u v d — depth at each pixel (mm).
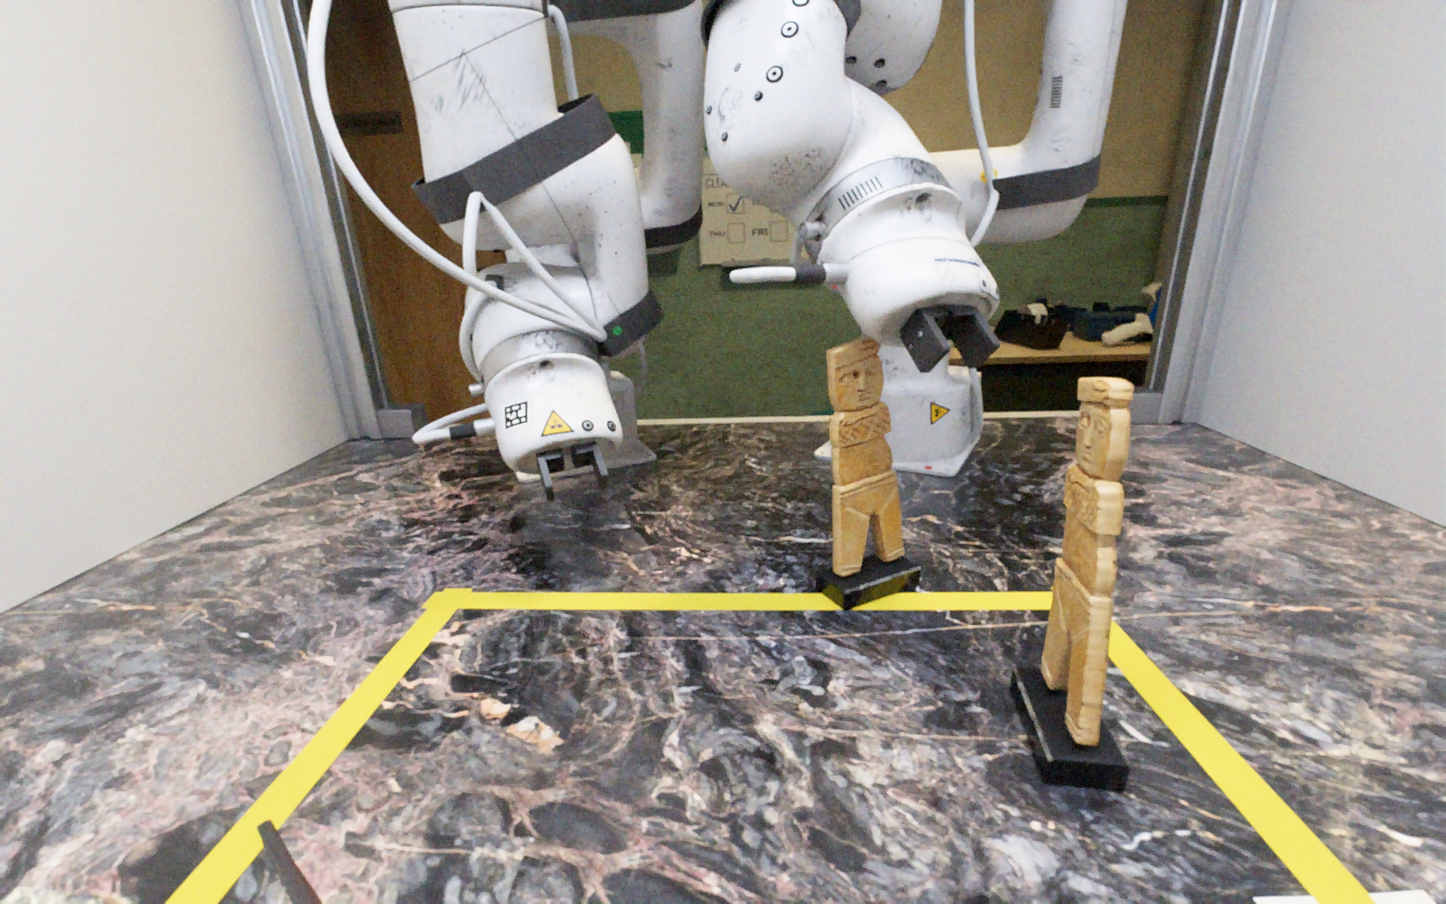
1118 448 218
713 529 470
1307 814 225
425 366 2380
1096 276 2150
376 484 590
